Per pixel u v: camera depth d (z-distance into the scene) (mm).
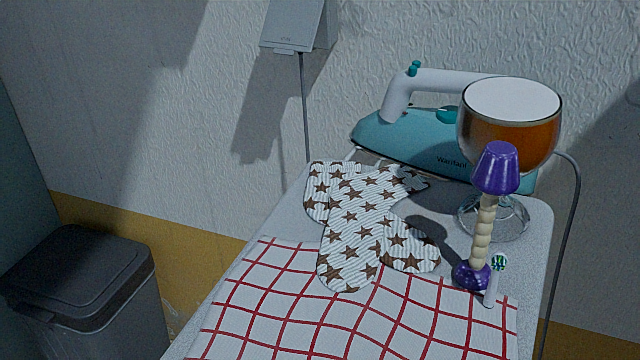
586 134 837
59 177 1430
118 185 1353
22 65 1243
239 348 576
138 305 1372
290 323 598
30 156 1409
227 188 1209
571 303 1024
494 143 547
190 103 1112
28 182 1419
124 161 1293
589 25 752
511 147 541
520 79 641
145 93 1144
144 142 1230
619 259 934
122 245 1383
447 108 806
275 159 1108
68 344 1331
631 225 891
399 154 833
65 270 1325
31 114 1329
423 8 825
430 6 820
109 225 1465
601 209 896
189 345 584
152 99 1146
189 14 993
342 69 935
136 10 1033
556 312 1050
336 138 1021
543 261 654
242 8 944
